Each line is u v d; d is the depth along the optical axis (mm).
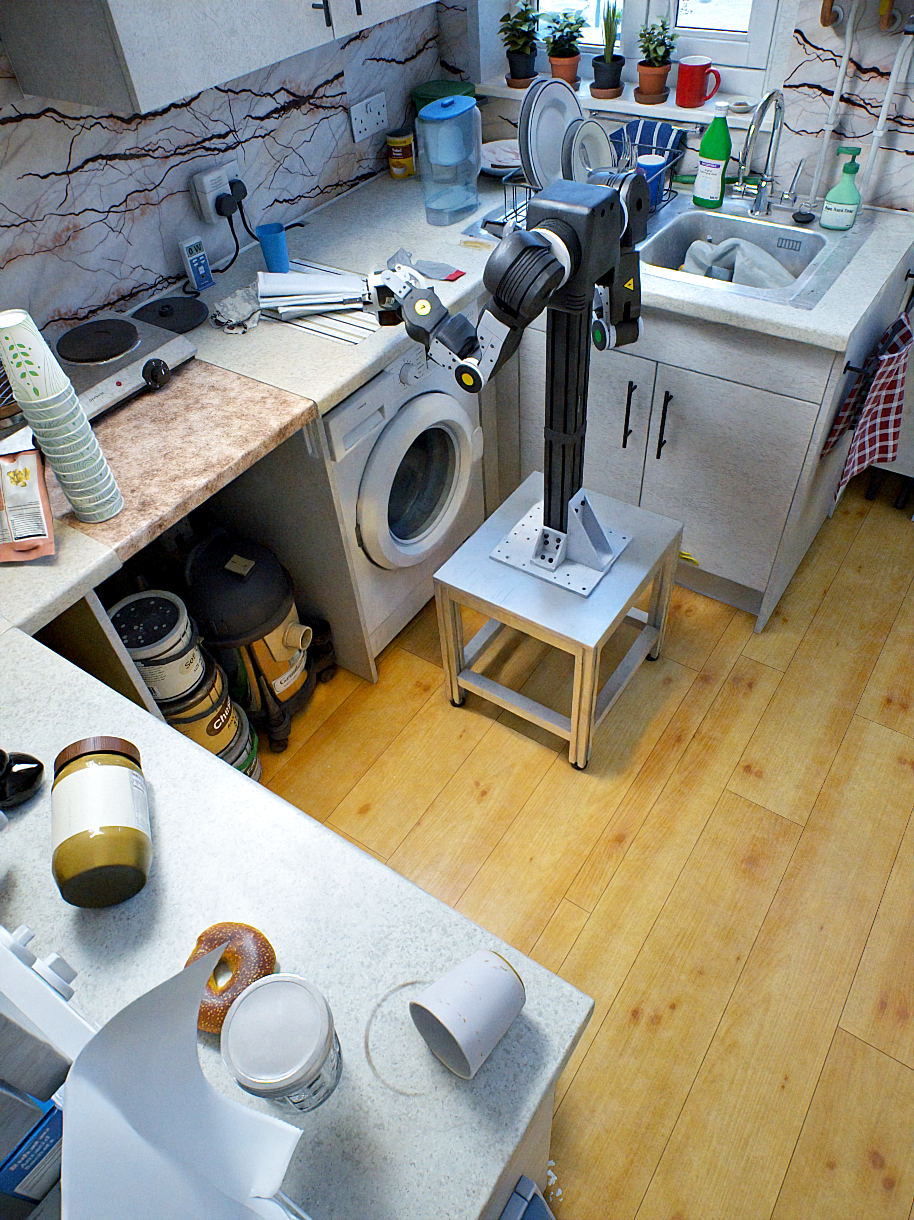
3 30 1419
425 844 1899
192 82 1410
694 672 2195
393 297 1448
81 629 1447
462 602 1832
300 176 2103
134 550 1325
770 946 1695
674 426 1998
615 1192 1426
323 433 1655
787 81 1918
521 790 1981
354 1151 714
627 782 1978
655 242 1964
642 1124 1493
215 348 1708
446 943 832
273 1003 685
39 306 1669
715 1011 1616
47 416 1192
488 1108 730
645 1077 1544
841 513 2592
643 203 1428
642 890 1793
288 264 1917
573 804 1947
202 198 1850
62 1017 563
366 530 1953
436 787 2001
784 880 1789
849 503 2623
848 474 1973
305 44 1572
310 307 1736
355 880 885
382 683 2234
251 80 1879
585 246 1292
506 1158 703
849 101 1874
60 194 1620
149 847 869
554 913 1769
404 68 2263
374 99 2201
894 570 2408
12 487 1244
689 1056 1564
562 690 2180
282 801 959
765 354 1750
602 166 2031
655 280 1797
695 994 1640
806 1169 1432
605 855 1854
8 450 1414
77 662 1616
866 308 1658
